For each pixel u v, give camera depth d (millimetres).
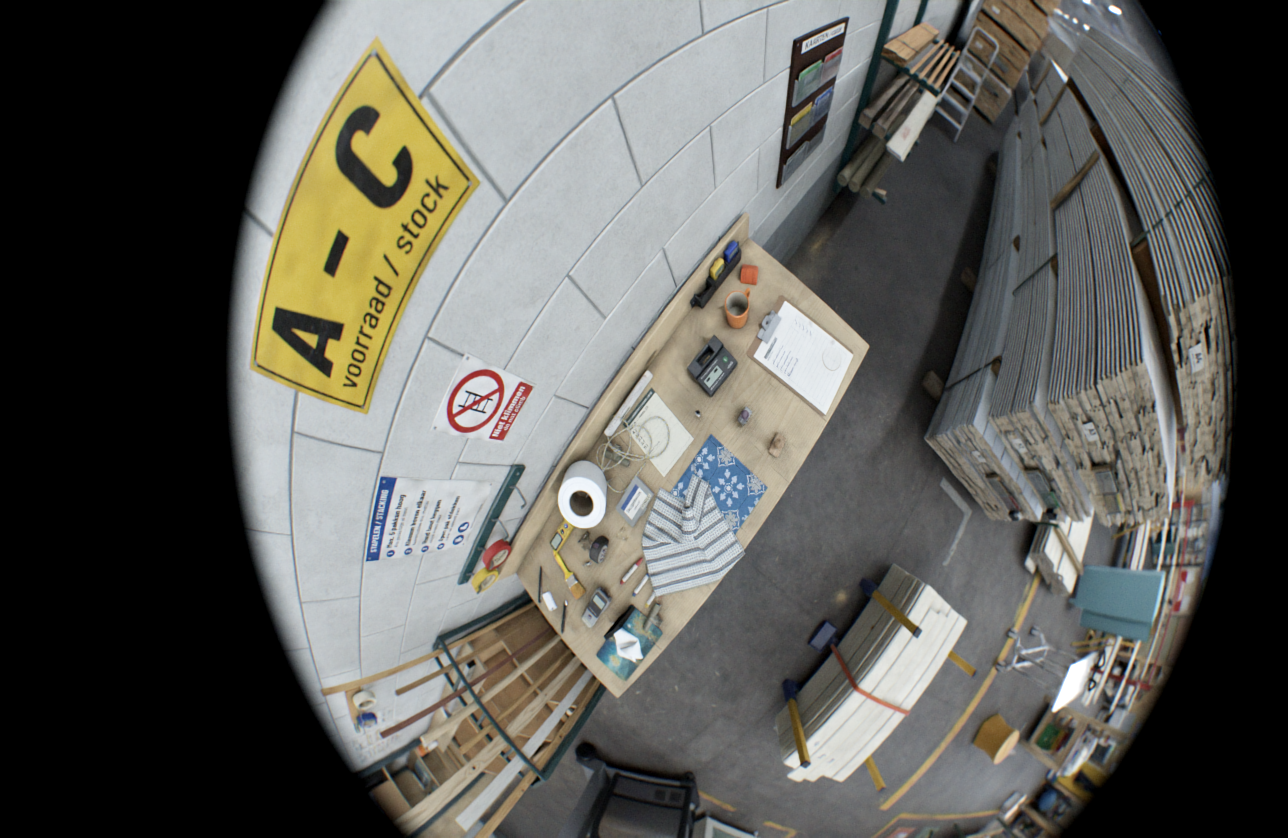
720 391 960
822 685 1216
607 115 369
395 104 91
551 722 604
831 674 1242
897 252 2083
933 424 1648
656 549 849
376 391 201
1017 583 1416
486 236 307
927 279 2030
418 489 327
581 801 728
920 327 1941
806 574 1609
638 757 1242
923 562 1572
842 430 1800
